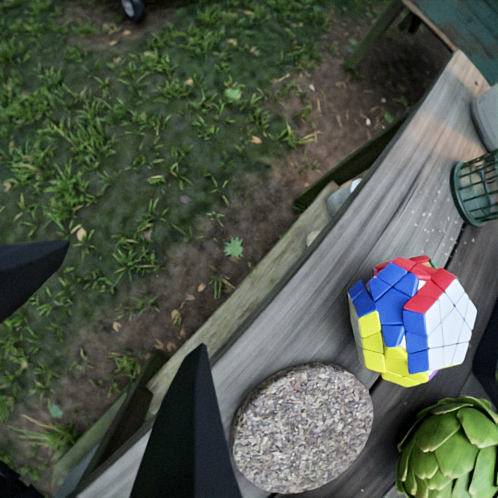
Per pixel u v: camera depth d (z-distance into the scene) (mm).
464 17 400
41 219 809
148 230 874
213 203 923
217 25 1022
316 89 1061
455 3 388
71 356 776
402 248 190
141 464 50
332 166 1022
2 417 682
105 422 664
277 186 970
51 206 821
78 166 852
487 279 209
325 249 178
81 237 831
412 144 206
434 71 1281
